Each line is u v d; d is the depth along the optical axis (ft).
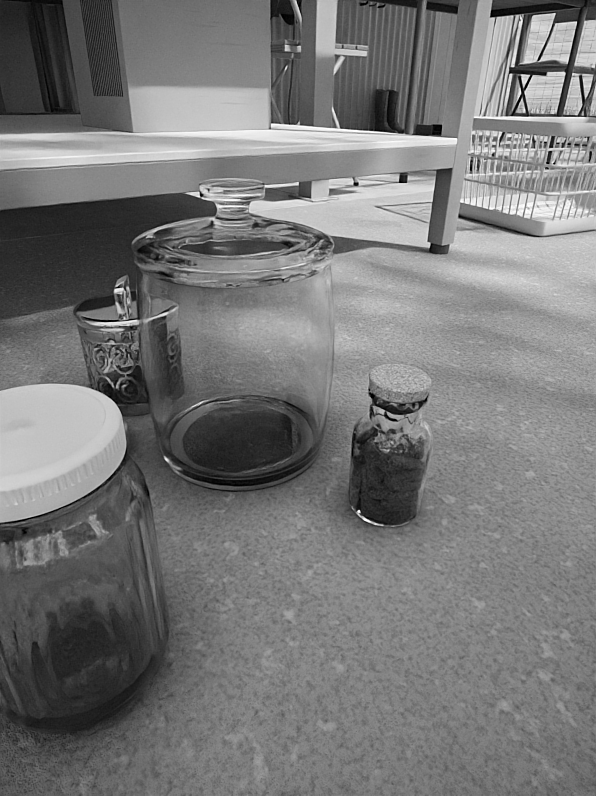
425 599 1.199
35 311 2.734
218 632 1.117
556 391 2.068
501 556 1.316
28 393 0.868
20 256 3.644
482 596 1.209
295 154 2.761
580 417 1.901
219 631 1.119
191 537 1.356
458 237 4.347
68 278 3.228
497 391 2.060
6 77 9.396
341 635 1.116
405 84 16.336
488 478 1.586
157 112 3.456
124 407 1.838
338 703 0.990
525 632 1.128
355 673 1.042
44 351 2.314
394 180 7.275
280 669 1.047
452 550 1.331
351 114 15.672
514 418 1.888
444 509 1.464
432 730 0.950
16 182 2.046
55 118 5.228
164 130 3.528
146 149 2.422
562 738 0.940
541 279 3.362
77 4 3.527
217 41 3.507
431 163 3.403
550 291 3.153
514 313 2.818
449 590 1.222
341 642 1.101
